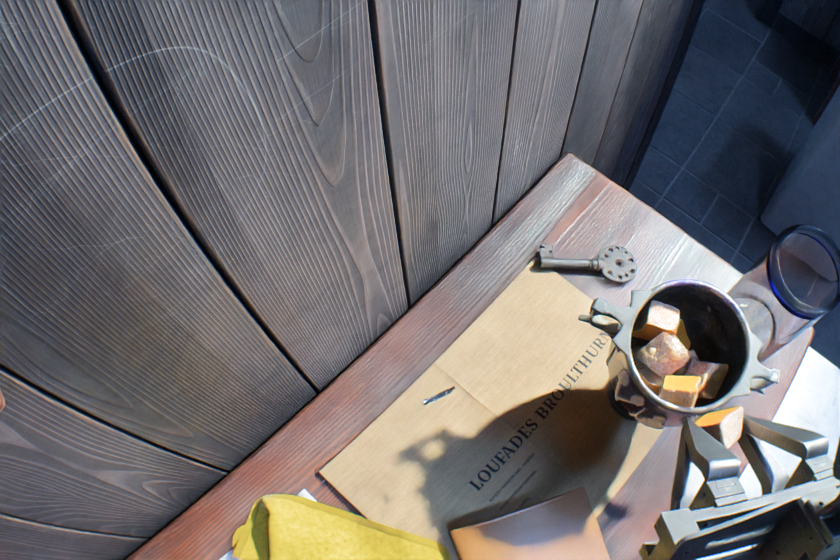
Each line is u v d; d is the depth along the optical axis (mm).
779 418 591
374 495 416
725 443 268
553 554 367
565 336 509
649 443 440
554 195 610
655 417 349
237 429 400
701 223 1607
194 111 209
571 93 564
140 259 226
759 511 177
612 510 407
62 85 152
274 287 330
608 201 606
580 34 493
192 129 214
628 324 374
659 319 395
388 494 417
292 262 331
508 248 572
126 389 259
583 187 617
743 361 359
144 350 258
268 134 254
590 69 569
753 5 2302
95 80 165
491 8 347
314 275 362
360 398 475
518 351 500
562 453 440
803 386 614
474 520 403
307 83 256
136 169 200
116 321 230
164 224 228
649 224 588
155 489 342
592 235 580
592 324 402
